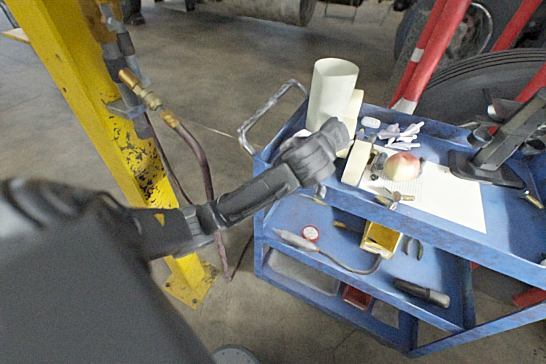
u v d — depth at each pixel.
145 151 0.619
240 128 0.636
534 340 1.142
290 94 2.703
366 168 0.691
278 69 3.157
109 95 0.486
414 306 0.717
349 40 4.112
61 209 0.185
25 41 0.501
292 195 1.063
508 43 1.052
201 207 0.472
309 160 0.374
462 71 0.993
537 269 0.453
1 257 0.142
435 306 0.771
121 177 0.644
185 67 3.072
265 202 0.414
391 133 0.735
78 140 1.997
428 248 0.913
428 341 1.121
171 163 1.859
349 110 0.766
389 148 0.760
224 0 3.188
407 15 2.394
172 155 1.922
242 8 3.180
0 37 3.501
